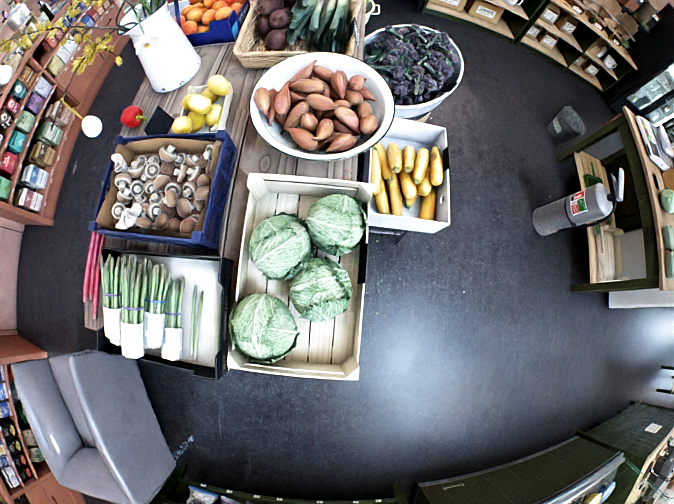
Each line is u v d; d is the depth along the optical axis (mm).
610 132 1162
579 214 1220
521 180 1684
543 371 1512
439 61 1001
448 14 1837
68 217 1339
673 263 757
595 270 1423
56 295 1254
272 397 1351
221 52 793
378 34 1067
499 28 1852
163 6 452
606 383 1558
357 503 1114
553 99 1892
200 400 1303
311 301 583
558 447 1298
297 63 640
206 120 702
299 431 1335
